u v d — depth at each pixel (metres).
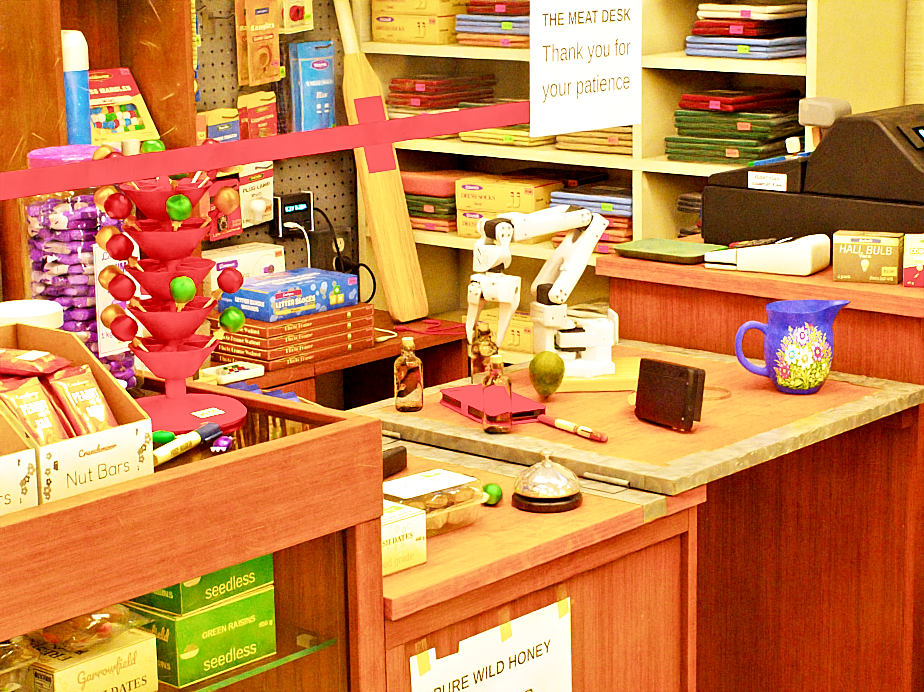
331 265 4.738
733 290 3.300
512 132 4.487
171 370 2.283
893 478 3.185
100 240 2.286
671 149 4.209
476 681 2.469
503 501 2.659
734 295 3.318
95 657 2.123
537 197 4.503
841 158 3.311
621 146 4.324
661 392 2.903
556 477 2.611
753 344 3.310
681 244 3.505
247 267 4.456
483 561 2.427
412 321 4.667
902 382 3.138
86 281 2.370
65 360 2.120
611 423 2.938
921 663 3.241
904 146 3.243
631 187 4.476
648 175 4.283
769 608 3.375
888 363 3.157
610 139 4.323
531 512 2.611
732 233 3.459
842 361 3.209
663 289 3.407
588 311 4.457
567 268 3.113
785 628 3.362
